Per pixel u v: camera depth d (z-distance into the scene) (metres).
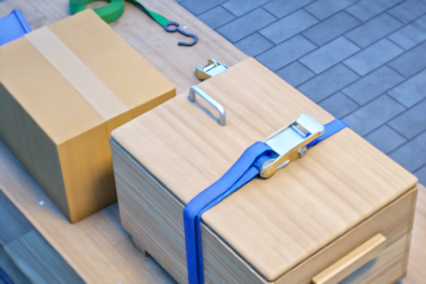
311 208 1.565
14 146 2.001
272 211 1.564
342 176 1.611
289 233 1.531
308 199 1.579
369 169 1.620
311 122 1.644
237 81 1.783
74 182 1.838
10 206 2.544
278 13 3.602
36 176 1.960
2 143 2.061
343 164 1.630
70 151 1.789
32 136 1.865
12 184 1.978
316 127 1.636
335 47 3.456
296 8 3.619
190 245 1.622
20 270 2.424
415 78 3.328
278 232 1.533
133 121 1.719
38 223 1.904
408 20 3.547
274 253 1.505
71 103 1.835
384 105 3.241
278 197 1.584
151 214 1.719
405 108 3.227
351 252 1.580
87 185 1.863
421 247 1.830
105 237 1.874
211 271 1.626
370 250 1.587
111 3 2.346
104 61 1.916
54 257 2.394
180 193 1.599
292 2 3.645
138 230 1.803
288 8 3.620
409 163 3.054
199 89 1.718
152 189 1.666
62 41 1.964
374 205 1.566
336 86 3.314
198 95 1.760
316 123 1.642
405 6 3.605
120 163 1.726
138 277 1.805
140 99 1.836
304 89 3.309
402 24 3.532
